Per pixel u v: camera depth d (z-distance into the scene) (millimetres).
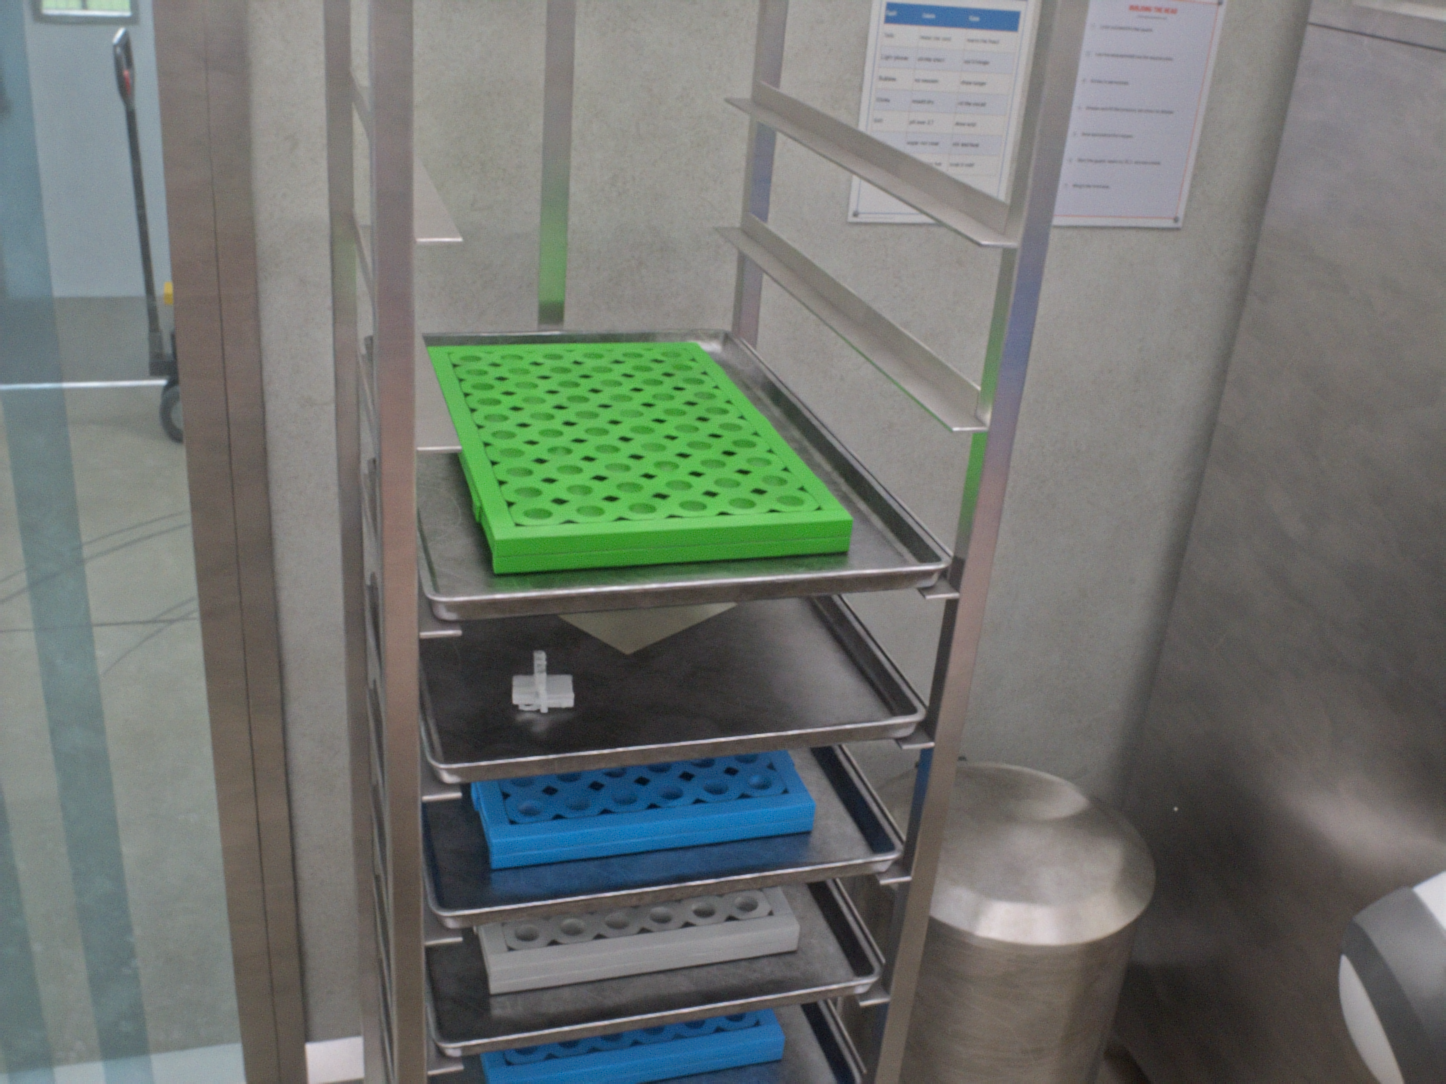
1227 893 1979
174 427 4368
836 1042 1410
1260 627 1883
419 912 1108
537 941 1290
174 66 1447
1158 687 2115
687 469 1225
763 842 1272
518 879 1199
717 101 1641
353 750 1715
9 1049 2181
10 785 2782
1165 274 1919
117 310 4692
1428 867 1615
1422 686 1612
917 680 2096
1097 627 2154
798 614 1368
